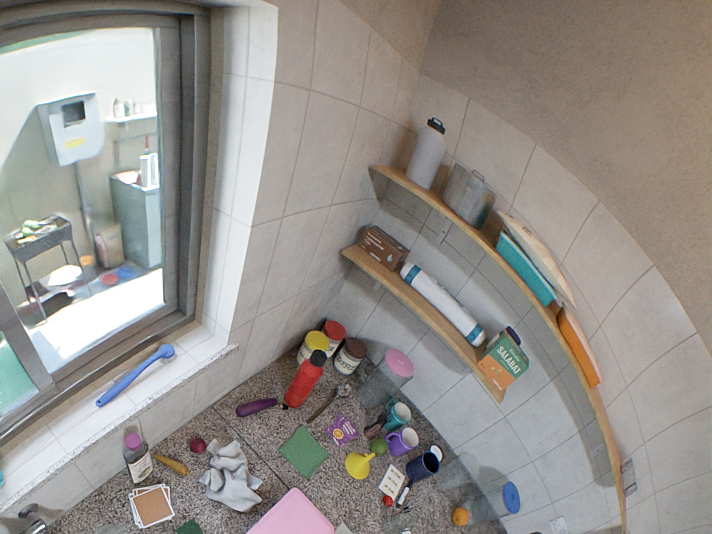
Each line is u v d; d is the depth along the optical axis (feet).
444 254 1.865
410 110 0.727
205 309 2.524
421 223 1.836
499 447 2.477
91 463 2.745
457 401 2.761
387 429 3.390
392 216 2.046
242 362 3.166
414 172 1.245
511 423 2.188
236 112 0.943
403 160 1.412
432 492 3.148
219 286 2.180
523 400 1.913
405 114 0.806
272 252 1.894
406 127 0.991
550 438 1.714
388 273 2.216
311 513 2.790
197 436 3.419
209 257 2.031
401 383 3.369
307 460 3.288
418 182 1.300
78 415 2.454
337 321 3.640
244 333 2.665
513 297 1.439
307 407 3.520
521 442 2.145
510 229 0.777
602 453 0.895
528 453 2.095
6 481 2.292
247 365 3.321
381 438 3.198
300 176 1.341
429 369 2.887
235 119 0.991
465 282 1.860
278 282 2.286
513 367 1.556
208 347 2.647
